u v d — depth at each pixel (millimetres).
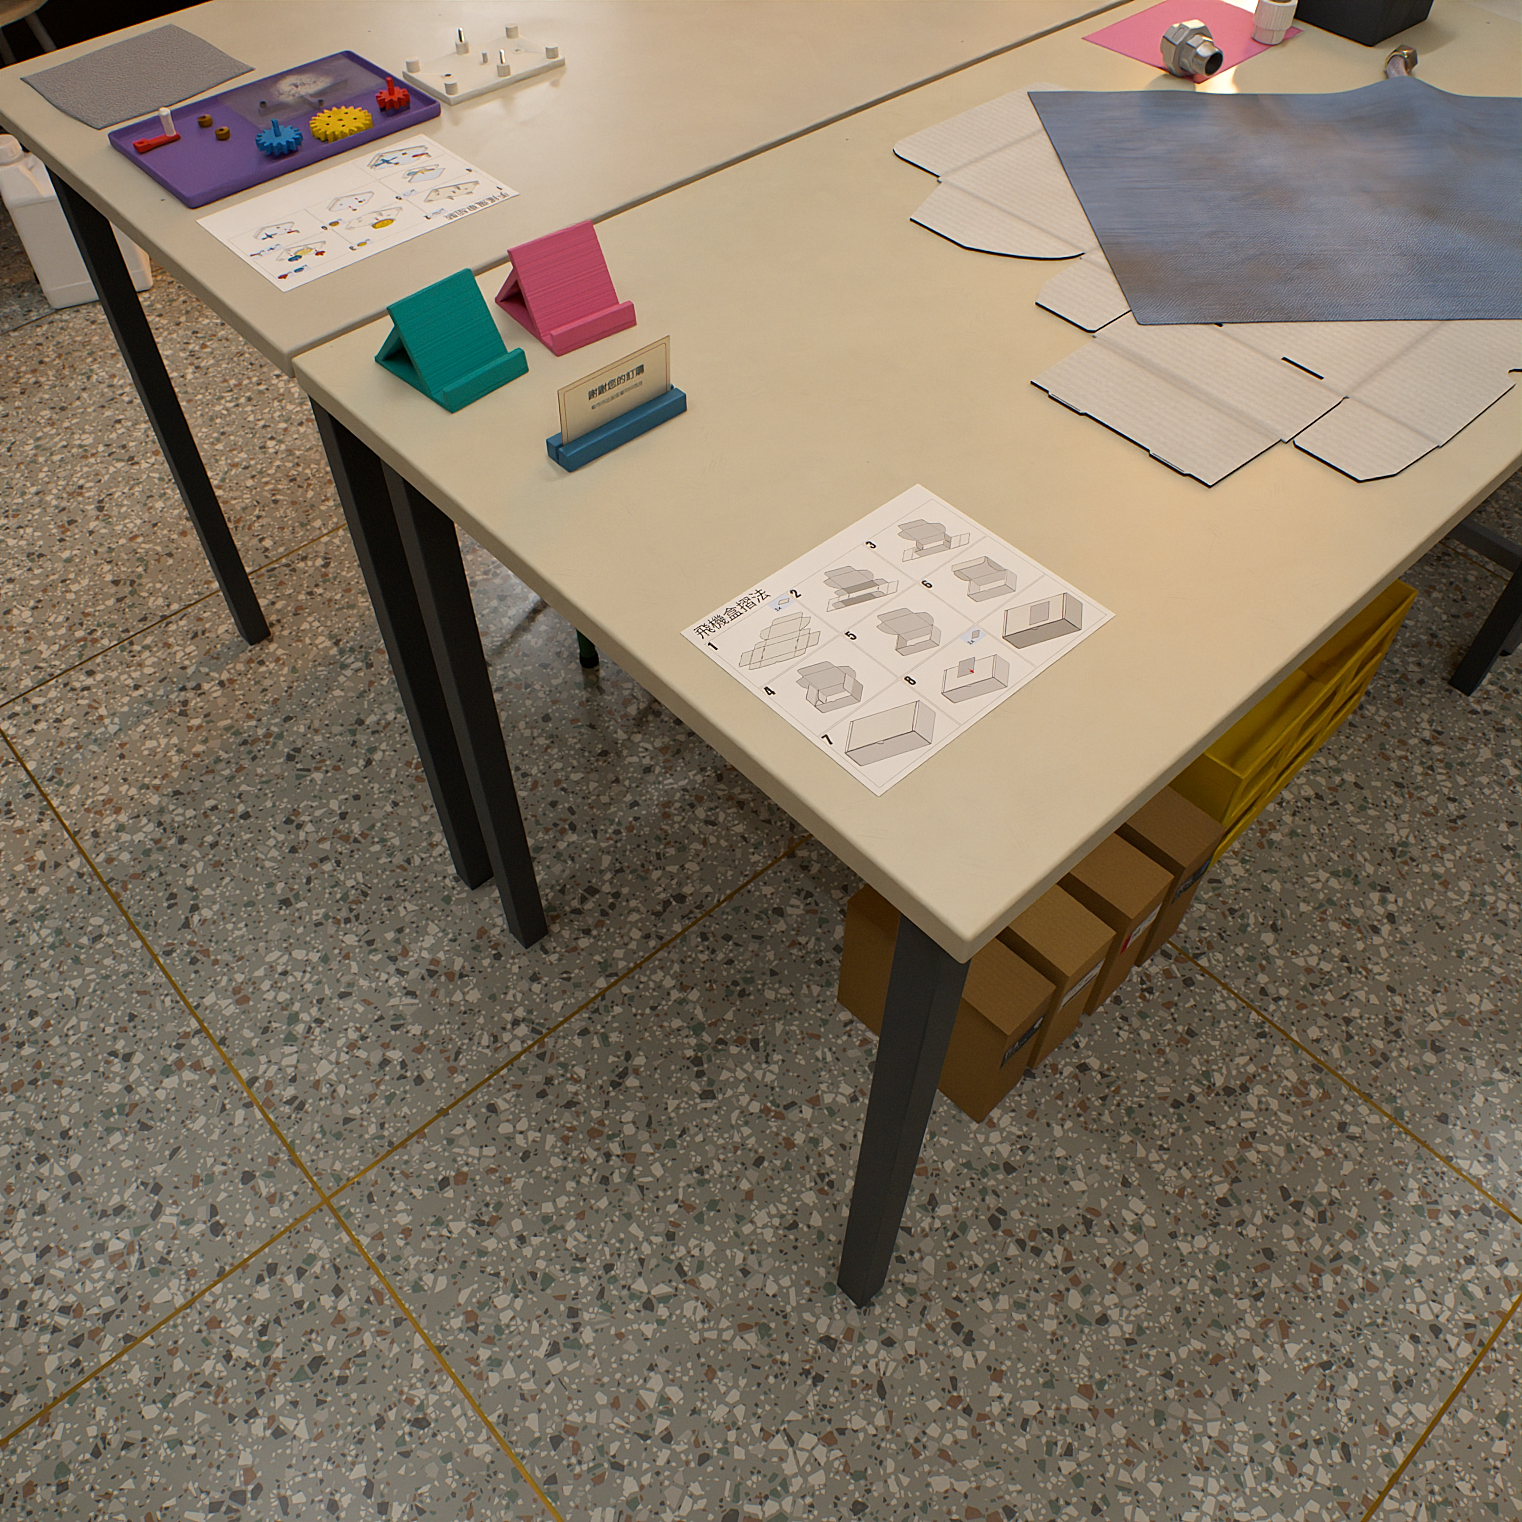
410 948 1513
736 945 1519
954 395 893
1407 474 846
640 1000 1473
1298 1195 1334
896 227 1034
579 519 810
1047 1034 1355
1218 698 721
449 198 1059
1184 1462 1175
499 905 1551
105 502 2007
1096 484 835
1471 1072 1420
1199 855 1355
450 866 1585
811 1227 1313
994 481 836
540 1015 1461
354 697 1755
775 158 1105
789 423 872
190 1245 1293
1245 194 1069
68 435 2114
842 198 1063
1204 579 781
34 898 1550
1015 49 1253
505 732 1719
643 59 1231
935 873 647
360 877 1574
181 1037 1438
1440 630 1851
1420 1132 1377
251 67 1221
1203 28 1189
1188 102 1176
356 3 1320
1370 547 801
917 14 1304
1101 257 1004
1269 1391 1214
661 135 1131
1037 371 912
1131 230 1027
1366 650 1534
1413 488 837
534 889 1446
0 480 2042
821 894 1564
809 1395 1213
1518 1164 1353
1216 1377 1222
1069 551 795
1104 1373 1225
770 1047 1438
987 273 992
